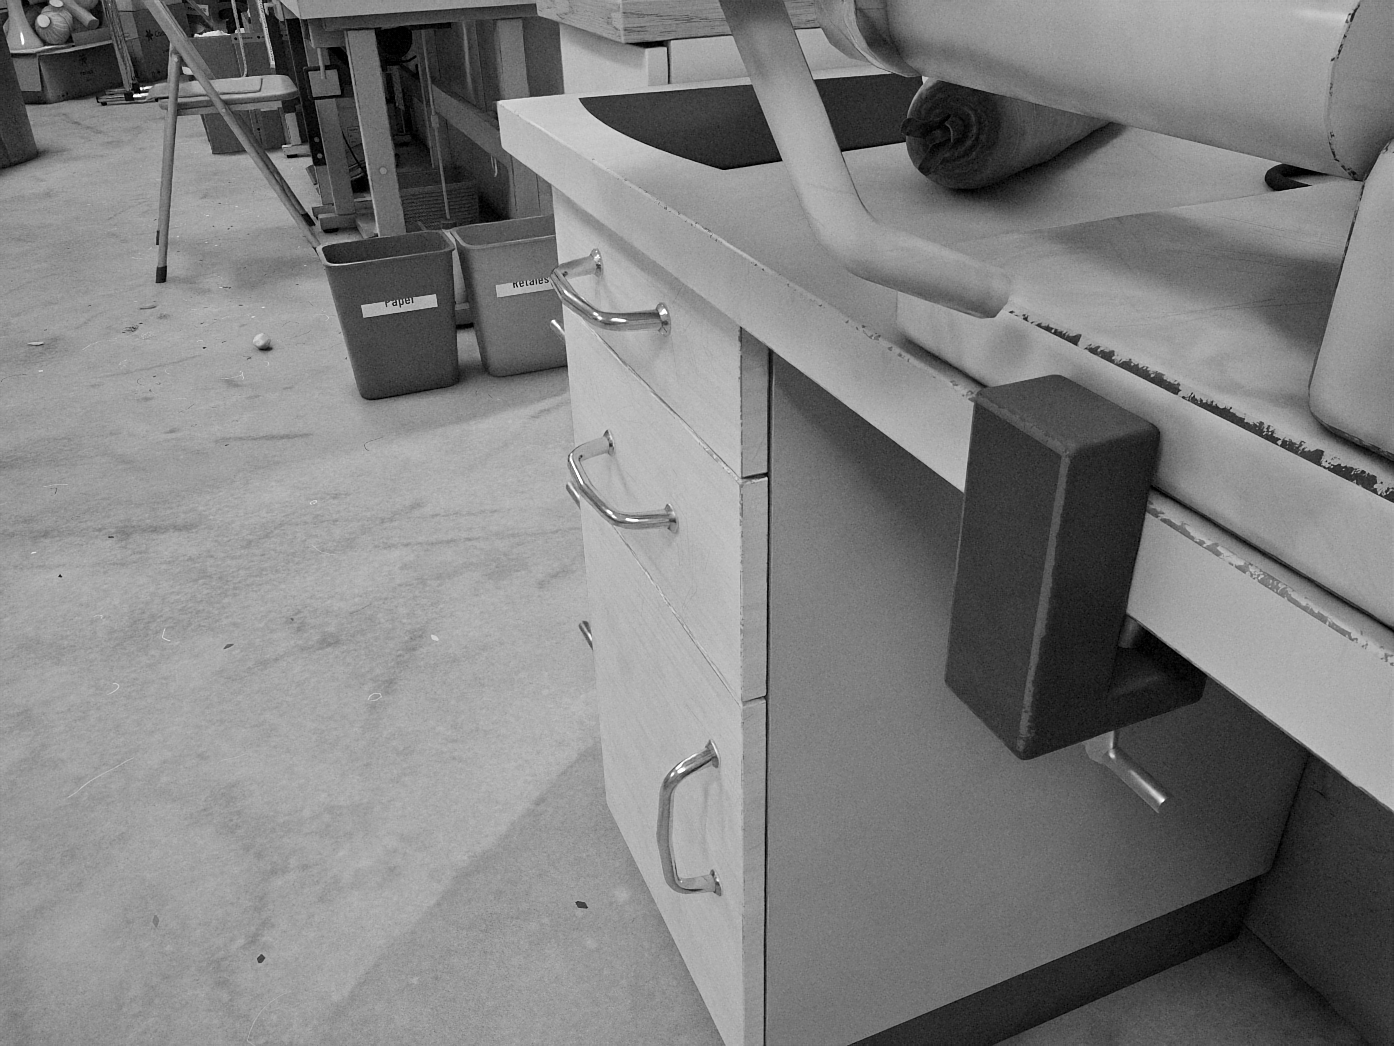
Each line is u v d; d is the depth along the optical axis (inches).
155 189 160.26
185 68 181.78
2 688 60.28
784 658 27.48
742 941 32.21
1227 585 10.19
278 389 95.17
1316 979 41.90
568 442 84.70
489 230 95.14
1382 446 8.68
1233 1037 40.49
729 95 31.59
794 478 25.03
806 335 16.98
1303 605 9.46
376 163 96.95
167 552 72.21
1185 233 14.46
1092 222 15.02
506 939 45.10
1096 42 10.05
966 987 37.91
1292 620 9.59
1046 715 11.77
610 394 32.63
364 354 90.22
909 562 27.62
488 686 59.30
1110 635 11.56
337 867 48.65
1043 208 20.42
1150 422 10.76
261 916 46.44
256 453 84.51
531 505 76.33
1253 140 9.06
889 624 28.36
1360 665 9.05
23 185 164.74
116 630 64.73
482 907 46.54
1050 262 13.56
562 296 28.20
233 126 117.69
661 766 36.54
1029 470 10.75
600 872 48.01
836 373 16.35
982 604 12.03
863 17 12.88
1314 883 40.98
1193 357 10.86
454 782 53.05
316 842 49.96
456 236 91.68
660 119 28.76
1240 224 14.75
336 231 138.03
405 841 49.86
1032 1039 40.63
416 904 46.77
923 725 30.70
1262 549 9.90
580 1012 42.11
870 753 30.38
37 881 48.42
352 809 51.68
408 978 43.62
